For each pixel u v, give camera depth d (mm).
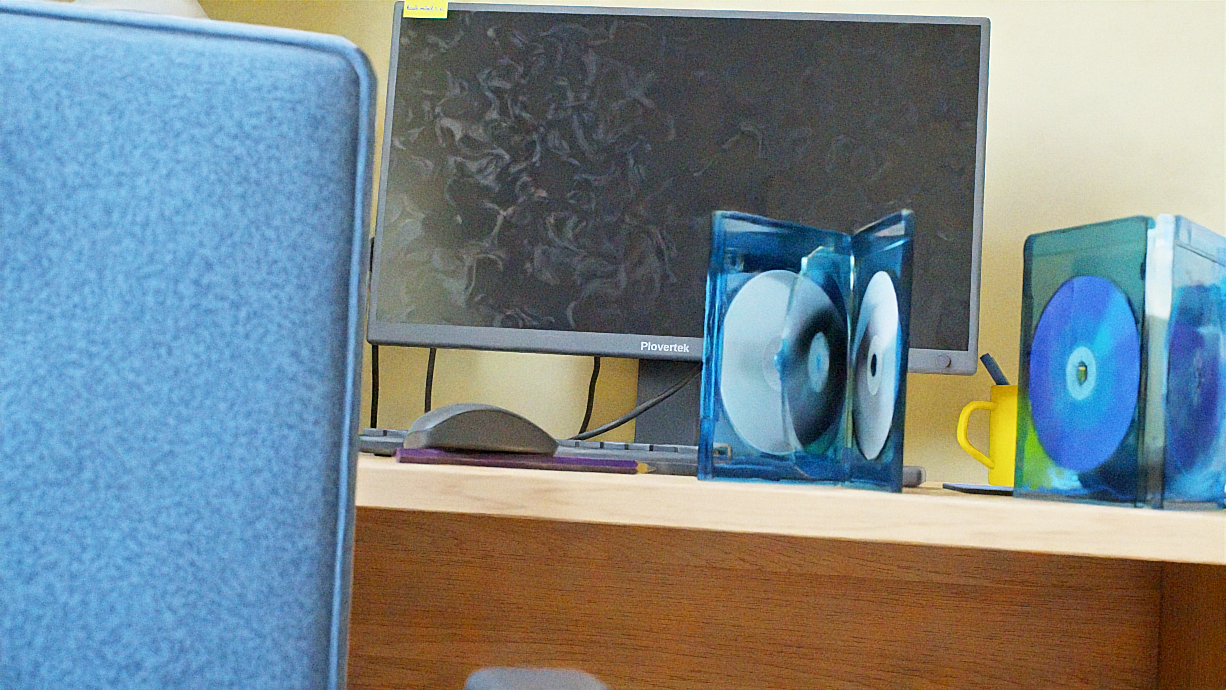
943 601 1578
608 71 1544
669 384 1568
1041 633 1562
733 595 1610
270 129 864
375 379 1764
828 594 1596
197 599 824
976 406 1549
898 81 1514
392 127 1560
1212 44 1691
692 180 1523
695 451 1262
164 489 829
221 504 835
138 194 843
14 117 833
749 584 1609
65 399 824
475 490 982
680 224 1519
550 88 1548
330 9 1847
